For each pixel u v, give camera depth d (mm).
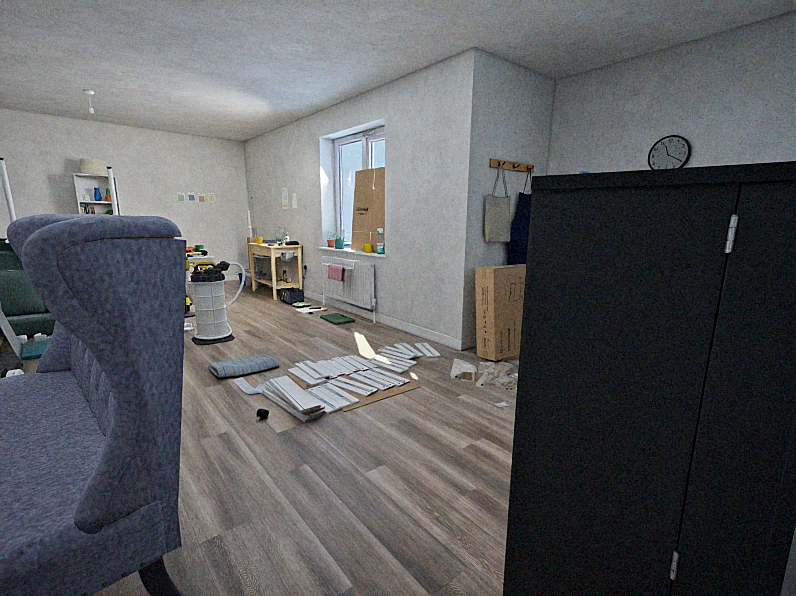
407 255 3915
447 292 3550
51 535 820
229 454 1941
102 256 787
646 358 585
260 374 2921
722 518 565
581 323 628
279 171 5967
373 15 2579
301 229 5640
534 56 3195
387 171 3998
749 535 551
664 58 3062
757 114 2706
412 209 3777
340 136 4870
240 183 6998
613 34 2822
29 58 3450
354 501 1629
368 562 1345
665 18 2607
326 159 5054
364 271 4362
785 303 492
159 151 6186
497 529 1494
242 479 1759
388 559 1358
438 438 2098
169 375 904
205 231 6771
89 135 5651
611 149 3418
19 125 5218
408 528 1492
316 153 5051
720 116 2850
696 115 2952
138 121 5630
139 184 6095
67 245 748
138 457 887
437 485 1731
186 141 6388
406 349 3466
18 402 1370
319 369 2935
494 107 3270
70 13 2658
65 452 1089
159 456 917
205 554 1374
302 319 4502
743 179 491
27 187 5351
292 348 3505
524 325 681
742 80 2744
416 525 1507
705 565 587
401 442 2057
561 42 2946
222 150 6735
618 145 3373
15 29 2919
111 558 879
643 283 572
